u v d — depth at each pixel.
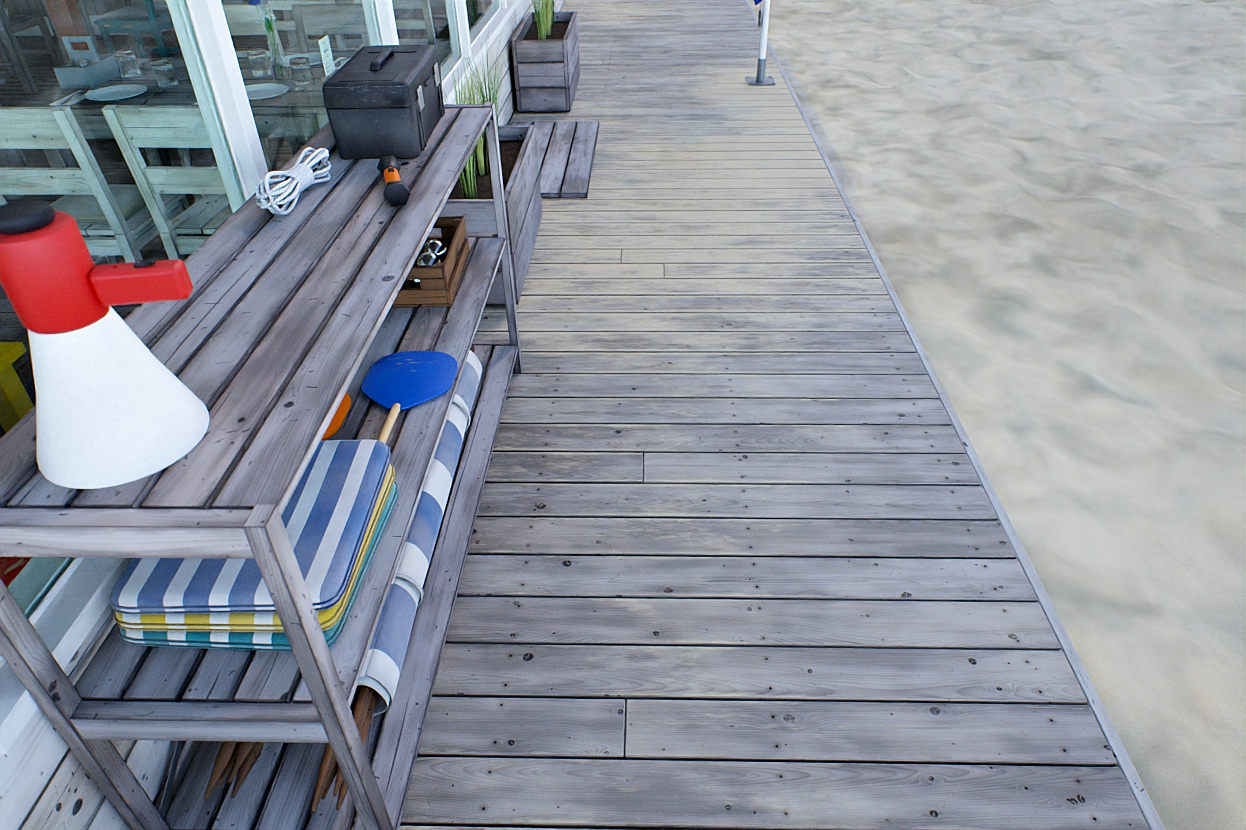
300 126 3.044
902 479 2.416
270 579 1.026
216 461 1.082
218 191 2.698
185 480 1.052
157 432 1.060
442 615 1.880
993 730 1.758
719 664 1.903
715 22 7.599
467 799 1.651
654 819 1.613
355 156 2.010
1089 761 1.698
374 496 1.460
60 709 1.208
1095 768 1.685
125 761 1.429
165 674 1.287
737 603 2.048
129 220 2.895
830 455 2.510
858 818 1.609
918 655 1.915
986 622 1.989
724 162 4.599
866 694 1.833
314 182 1.837
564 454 2.531
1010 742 1.735
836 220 3.933
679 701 1.826
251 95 3.046
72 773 1.298
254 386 1.223
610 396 2.780
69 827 1.292
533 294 3.375
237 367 1.271
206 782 1.563
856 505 2.330
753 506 2.332
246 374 1.249
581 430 2.630
